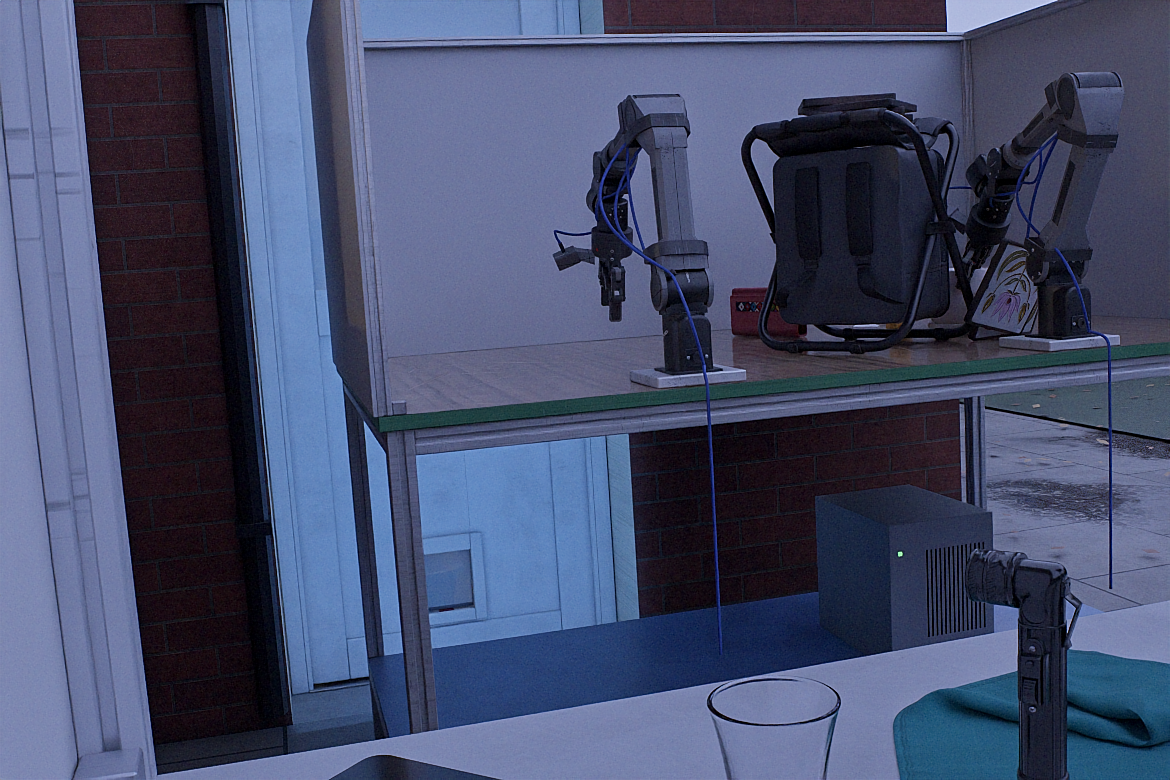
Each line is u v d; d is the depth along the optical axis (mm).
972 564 593
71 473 682
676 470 3024
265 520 2692
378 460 3065
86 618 685
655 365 2030
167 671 2735
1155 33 2278
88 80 2568
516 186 2635
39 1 645
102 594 685
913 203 2008
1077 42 2503
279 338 2940
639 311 2740
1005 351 1895
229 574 2752
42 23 647
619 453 3083
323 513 3031
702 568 3070
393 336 2595
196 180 2649
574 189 2671
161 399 2675
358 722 2818
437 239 2600
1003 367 1811
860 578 2409
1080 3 2471
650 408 1674
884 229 2004
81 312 667
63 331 673
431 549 3109
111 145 2594
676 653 2503
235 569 2755
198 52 2550
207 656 2756
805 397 1736
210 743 2738
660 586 3043
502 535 3173
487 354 2508
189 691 2753
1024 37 2677
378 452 3063
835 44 2807
